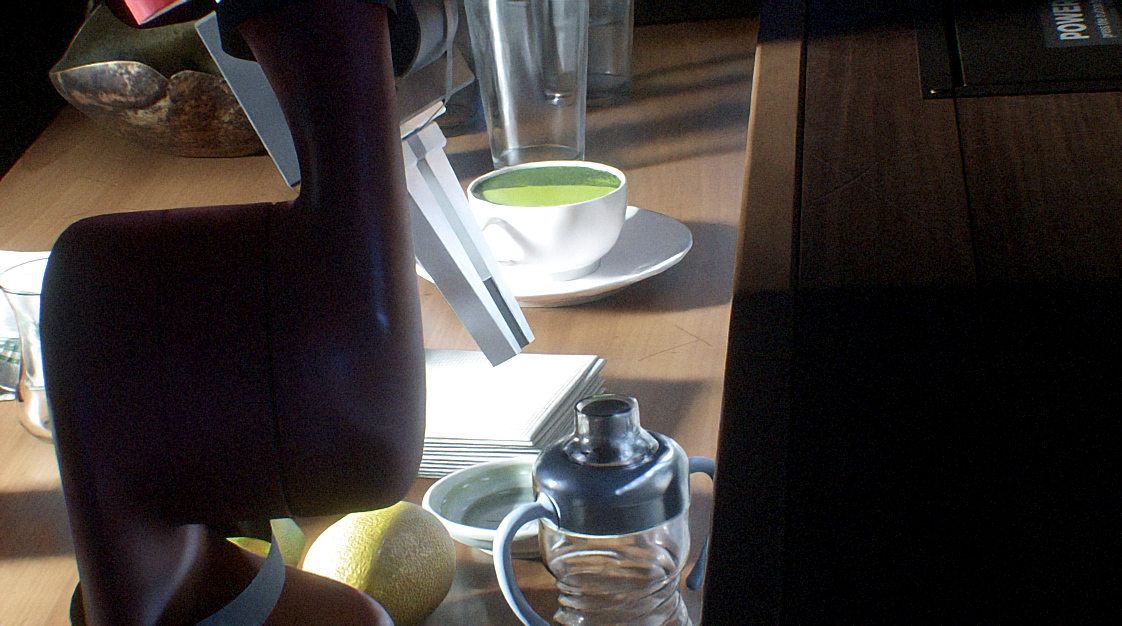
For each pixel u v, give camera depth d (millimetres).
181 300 845
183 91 2057
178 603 878
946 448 789
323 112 859
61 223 2007
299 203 867
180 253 854
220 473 852
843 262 936
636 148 2081
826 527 747
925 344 863
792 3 1252
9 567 1475
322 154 857
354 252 849
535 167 1848
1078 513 744
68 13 6100
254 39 885
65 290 850
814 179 1019
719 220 1917
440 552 1362
